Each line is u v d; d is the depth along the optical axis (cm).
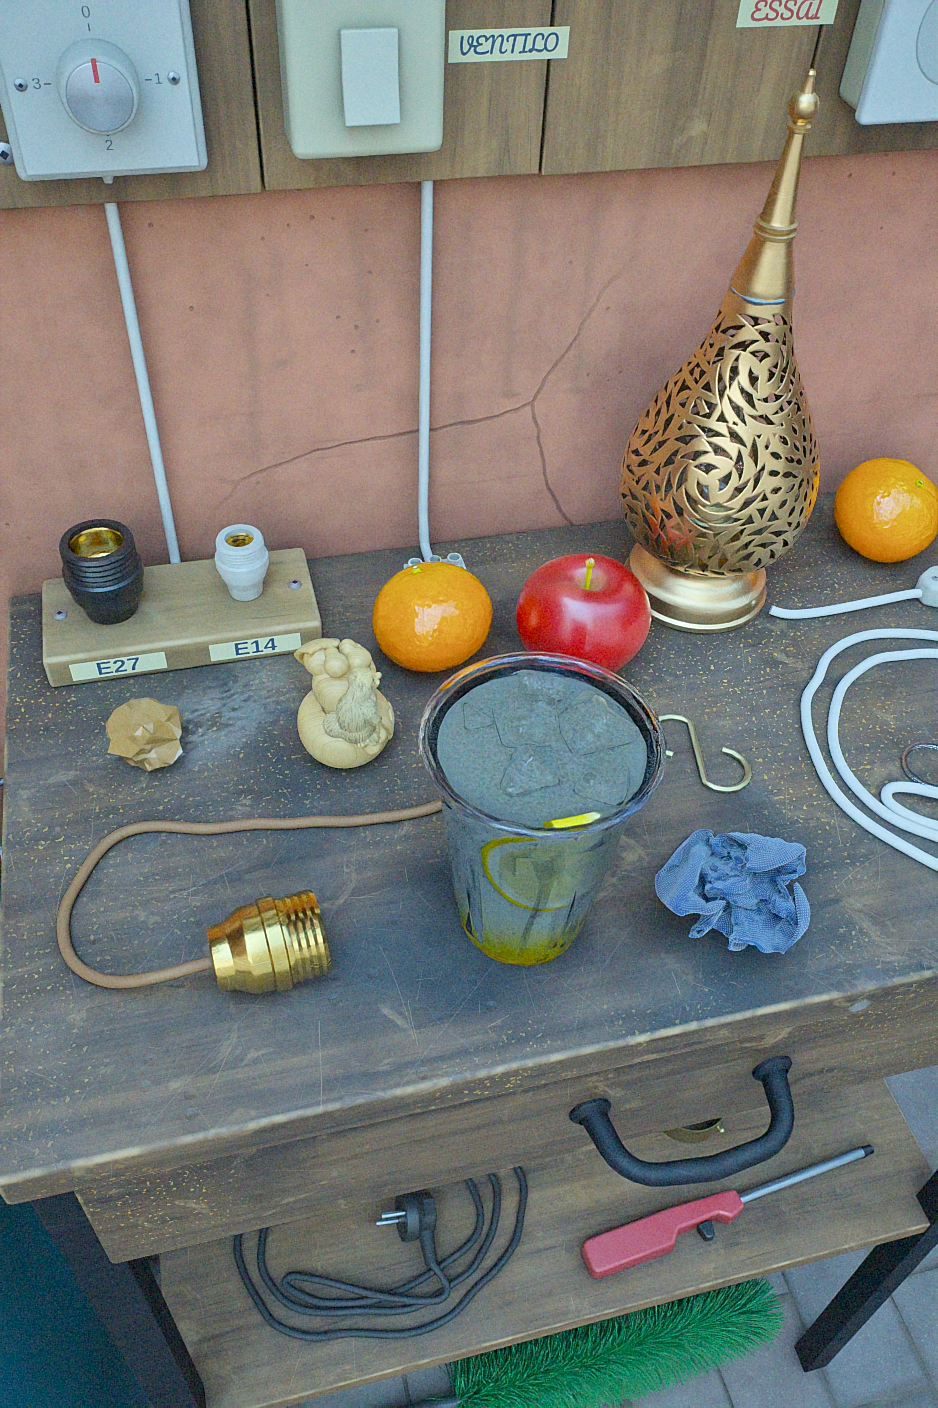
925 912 55.6
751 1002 51.9
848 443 77.0
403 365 64.6
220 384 62.6
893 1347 120.5
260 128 52.4
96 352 59.6
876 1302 103.6
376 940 53.3
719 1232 88.7
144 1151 46.3
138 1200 51.1
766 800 60.1
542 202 59.9
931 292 70.0
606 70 54.4
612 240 62.4
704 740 62.8
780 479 60.8
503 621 68.8
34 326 57.9
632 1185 91.0
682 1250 87.7
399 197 57.9
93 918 53.5
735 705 64.8
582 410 69.8
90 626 63.9
